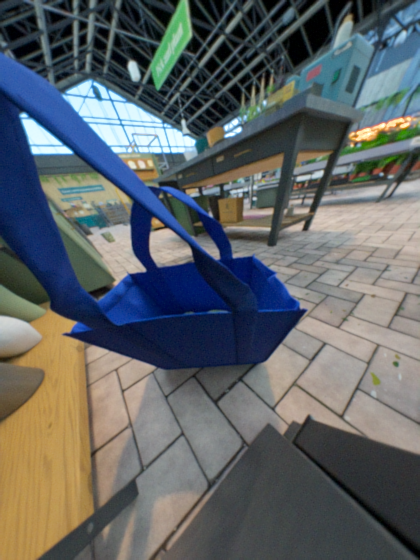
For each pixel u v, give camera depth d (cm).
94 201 896.5
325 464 10.9
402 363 37.1
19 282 66.0
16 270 63.2
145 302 39.7
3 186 5.8
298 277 78.1
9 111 5.0
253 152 87.7
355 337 45.0
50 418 28.6
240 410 34.1
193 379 41.7
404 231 109.1
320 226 154.9
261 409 33.7
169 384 41.5
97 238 379.6
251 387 37.7
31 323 58.9
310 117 70.8
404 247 88.2
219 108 789.1
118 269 136.3
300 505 9.4
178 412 35.6
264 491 13.3
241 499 15.2
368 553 5.6
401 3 395.7
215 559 11.6
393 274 67.9
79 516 18.6
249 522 11.8
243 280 38.9
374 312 51.6
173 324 20.8
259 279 31.8
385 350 40.4
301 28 465.6
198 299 45.4
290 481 11.7
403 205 177.0
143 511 24.7
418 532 5.3
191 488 25.9
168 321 20.0
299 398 34.4
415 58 685.8
